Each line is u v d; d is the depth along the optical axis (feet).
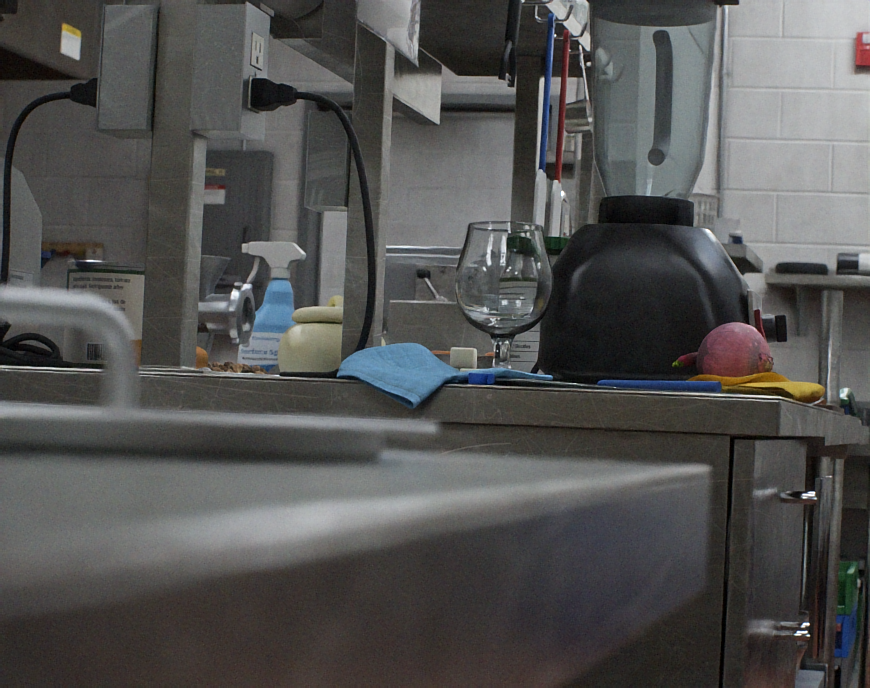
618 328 7.393
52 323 1.972
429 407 5.992
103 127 6.573
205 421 1.623
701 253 7.436
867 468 20.273
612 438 5.923
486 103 29.294
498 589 1.277
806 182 28.455
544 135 9.954
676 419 5.858
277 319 13.154
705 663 5.852
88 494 0.943
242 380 6.099
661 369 7.349
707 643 5.853
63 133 30.515
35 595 0.613
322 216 30.217
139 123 6.551
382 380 5.986
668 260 7.410
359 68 8.815
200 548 0.754
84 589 0.649
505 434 5.981
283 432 1.732
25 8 23.899
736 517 5.857
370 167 8.792
